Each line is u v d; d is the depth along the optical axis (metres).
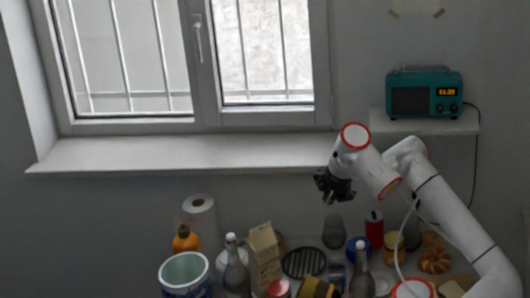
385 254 2.317
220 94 2.423
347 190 1.842
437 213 1.703
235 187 2.381
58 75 2.358
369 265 2.338
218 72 2.392
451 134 2.137
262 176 2.367
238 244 2.425
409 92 2.128
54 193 2.363
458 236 1.678
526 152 2.369
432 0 2.135
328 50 2.337
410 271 2.313
